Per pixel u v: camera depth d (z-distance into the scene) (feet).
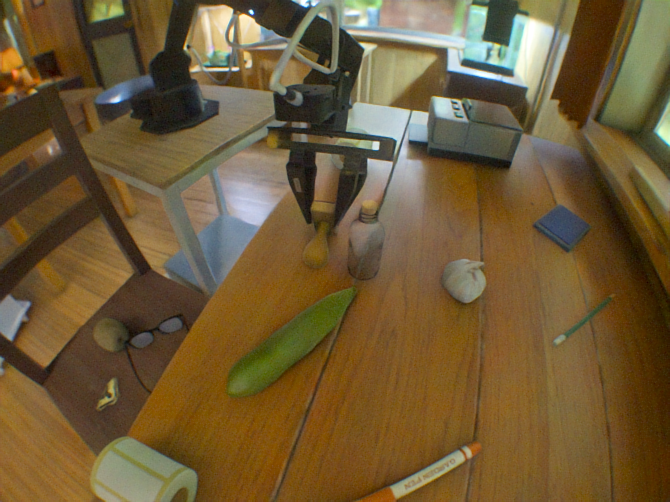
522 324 1.075
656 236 1.062
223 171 6.278
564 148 2.221
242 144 2.146
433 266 1.283
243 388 0.790
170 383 0.894
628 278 1.227
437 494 0.687
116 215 2.039
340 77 1.063
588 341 1.004
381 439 0.806
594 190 1.784
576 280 1.225
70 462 2.298
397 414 0.859
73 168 1.658
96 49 7.840
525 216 1.541
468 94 4.211
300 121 0.845
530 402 0.860
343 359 0.990
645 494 0.574
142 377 1.765
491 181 1.770
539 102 3.580
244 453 0.763
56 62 7.596
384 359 0.991
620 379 0.876
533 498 0.647
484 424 0.823
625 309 1.099
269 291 1.179
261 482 0.708
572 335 1.028
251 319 1.088
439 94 6.534
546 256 1.332
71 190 5.940
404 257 1.317
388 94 6.897
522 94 3.926
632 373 0.885
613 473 0.651
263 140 7.236
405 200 1.602
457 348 1.015
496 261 1.307
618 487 0.614
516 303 1.145
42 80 8.299
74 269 4.264
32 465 2.147
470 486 0.698
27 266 1.504
